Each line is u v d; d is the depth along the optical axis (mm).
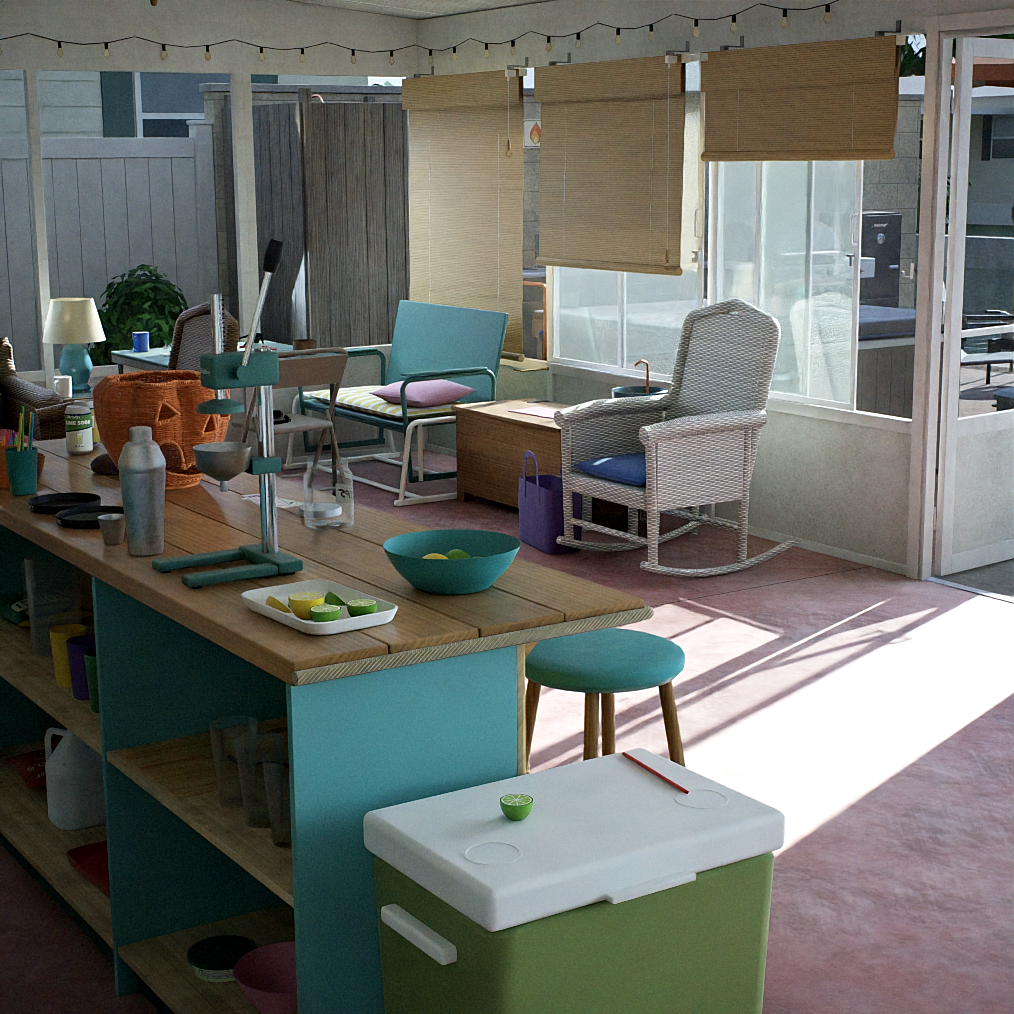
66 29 8542
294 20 9184
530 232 12223
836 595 6612
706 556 7281
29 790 4338
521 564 3161
